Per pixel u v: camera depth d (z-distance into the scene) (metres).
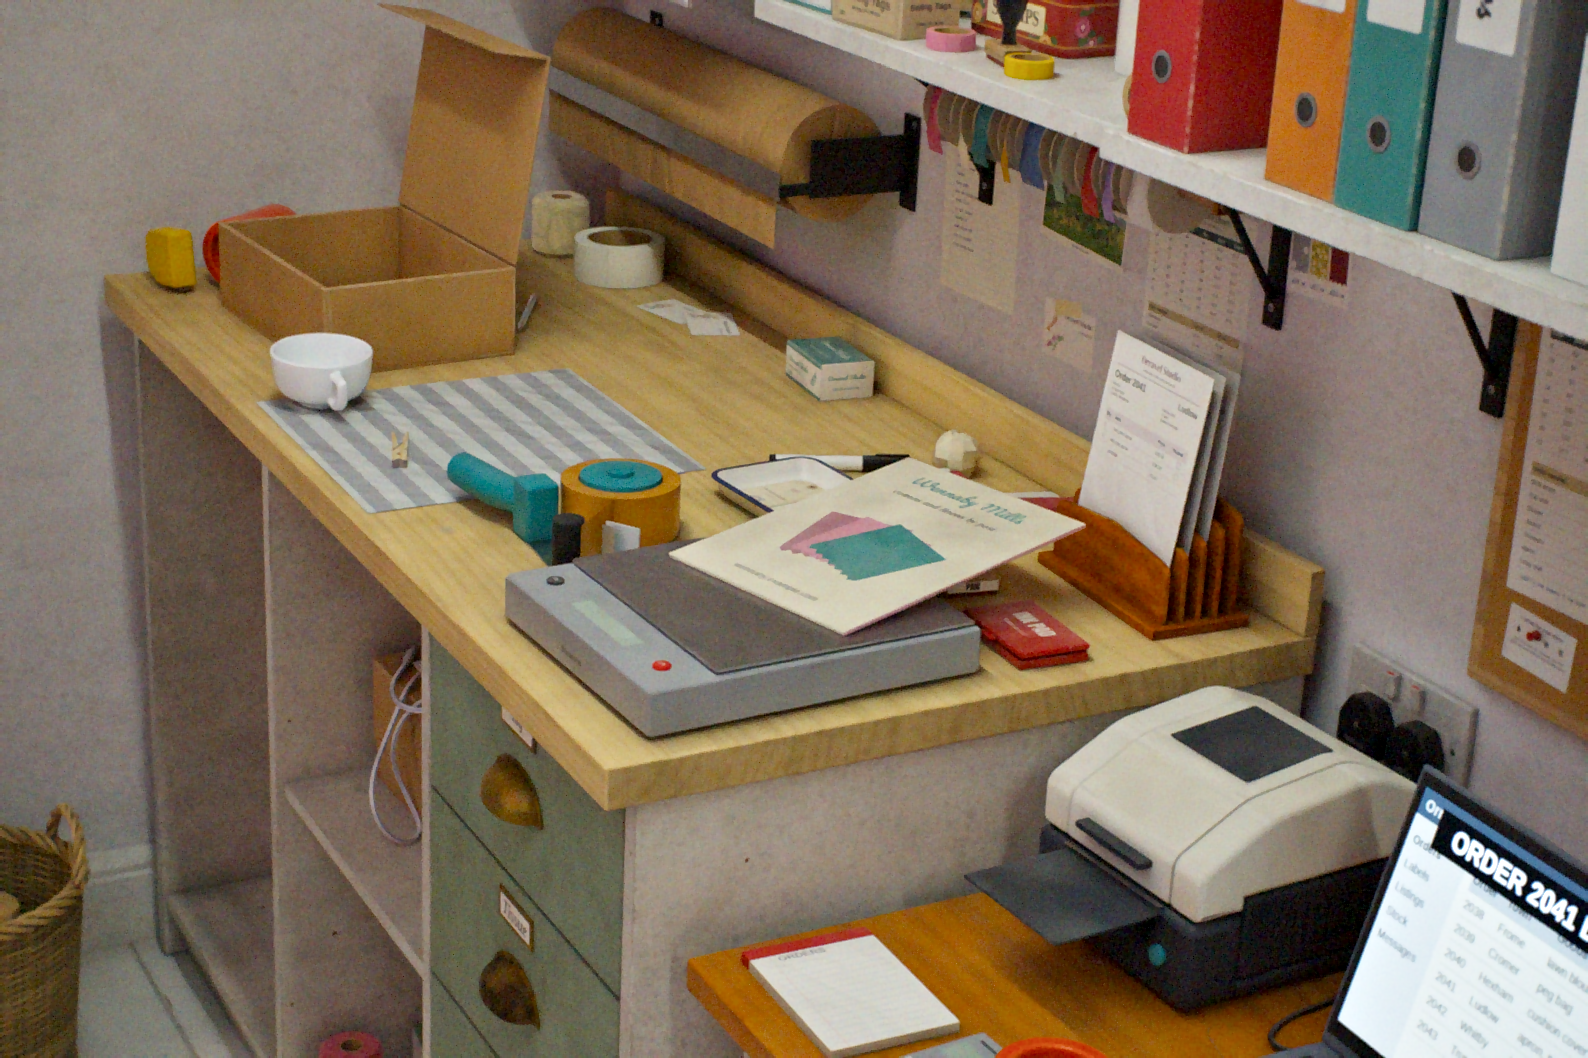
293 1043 2.941
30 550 3.192
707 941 2.030
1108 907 1.942
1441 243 1.611
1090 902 1.948
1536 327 1.956
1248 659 2.190
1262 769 1.971
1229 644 2.192
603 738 1.967
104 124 3.062
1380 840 1.981
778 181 2.680
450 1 3.212
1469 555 2.075
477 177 2.896
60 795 3.319
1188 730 2.031
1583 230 1.523
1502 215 1.566
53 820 3.120
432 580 2.243
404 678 2.750
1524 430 1.981
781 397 2.762
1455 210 1.601
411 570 2.262
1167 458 2.204
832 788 2.039
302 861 2.868
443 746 2.323
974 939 2.032
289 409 2.647
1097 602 2.262
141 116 3.079
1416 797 1.841
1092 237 2.473
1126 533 2.230
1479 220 1.583
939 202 2.710
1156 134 1.842
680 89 2.895
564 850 2.097
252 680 3.314
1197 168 1.794
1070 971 1.993
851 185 2.720
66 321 3.119
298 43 3.139
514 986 2.209
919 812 2.089
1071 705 2.114
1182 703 2.076
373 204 3.252
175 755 3.298
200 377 2.761
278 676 2.779
